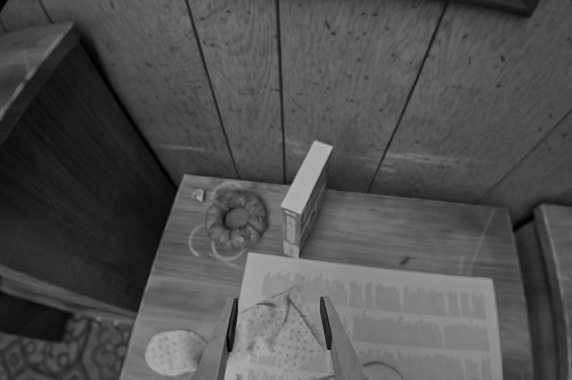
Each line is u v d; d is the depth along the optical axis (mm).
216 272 484
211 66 382
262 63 369
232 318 160
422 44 316
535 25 267
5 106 248
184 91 427
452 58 324
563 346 411
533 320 514
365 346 427
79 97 360
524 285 558
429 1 273
